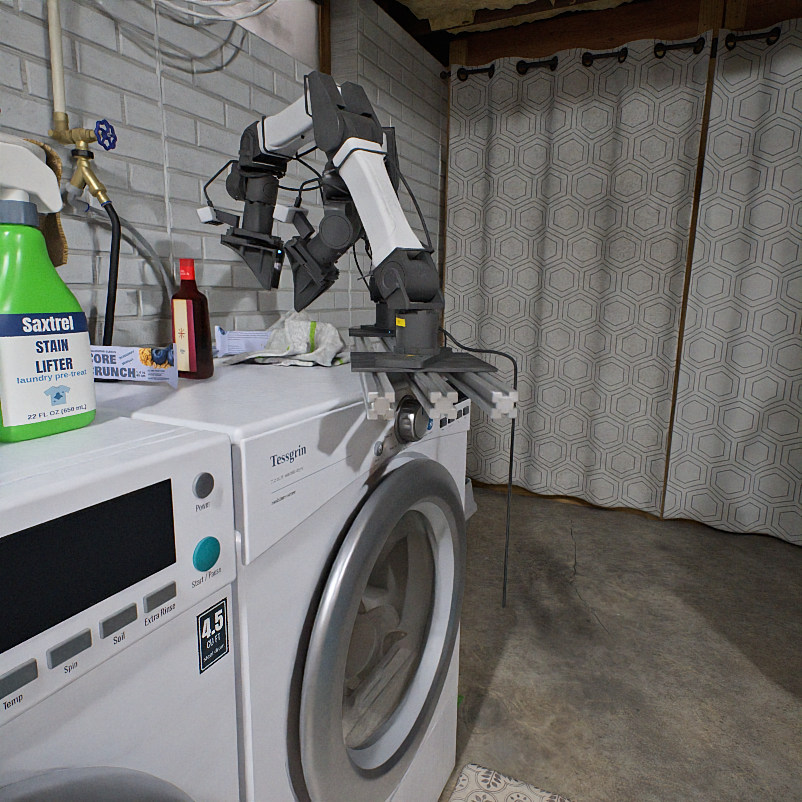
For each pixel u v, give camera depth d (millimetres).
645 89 2543
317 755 709
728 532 2788
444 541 1089
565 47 2775
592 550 2565
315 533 719
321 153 2113
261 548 616
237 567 602
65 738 438
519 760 1414
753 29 2454
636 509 2986
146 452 484
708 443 2715
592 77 2664
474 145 2957
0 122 1154
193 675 552
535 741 1474
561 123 2710
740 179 2490
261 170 1100
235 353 1124
